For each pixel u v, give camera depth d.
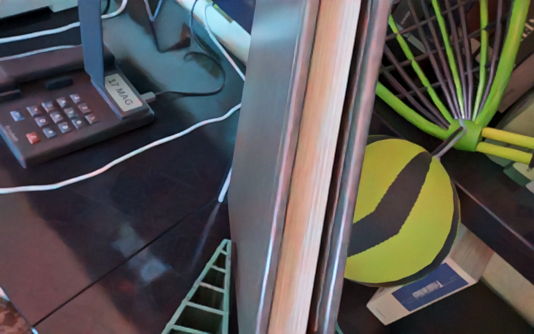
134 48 0.818
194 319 0.133
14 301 0.513
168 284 0.578
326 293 0.090
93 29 0.603
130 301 0.551
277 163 0.089
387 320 0.636
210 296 0.140
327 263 0.092
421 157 0.285
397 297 0.593
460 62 0.363
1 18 0.746
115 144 0.680
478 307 0.721
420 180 0.271
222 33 0.916
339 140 0.094
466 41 0.360
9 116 0.618
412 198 0.265
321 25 0.086
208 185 0.690
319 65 0.087
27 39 0.748
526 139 0.304
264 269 0.086
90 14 0.587
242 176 0.188
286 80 0.094
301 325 0.092
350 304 0.647
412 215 0.263
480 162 0.357
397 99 0.354
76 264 0.557
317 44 0.086
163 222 0.628
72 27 0.798
